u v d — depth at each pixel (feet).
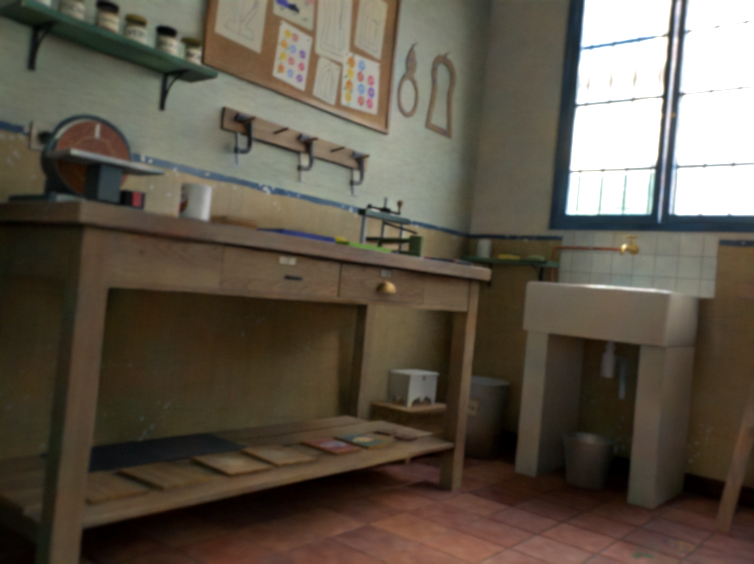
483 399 10.557
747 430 8.148
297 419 9.279
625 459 10.357
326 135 9.381
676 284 10.058
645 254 10.375
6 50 6.156
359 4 9.671
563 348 10.279
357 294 7.054
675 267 10.085
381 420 10.076
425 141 11.173
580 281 10.993
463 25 11.827
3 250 5.684
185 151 7.658
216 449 7.186
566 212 11.377
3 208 5.393
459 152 11.975
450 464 8.720
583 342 10.855
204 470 6.420
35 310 6.488
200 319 7.950
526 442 9.923
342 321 9.866
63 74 6.560
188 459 6.748
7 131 6.201
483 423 10.582
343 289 6.882
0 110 6.147
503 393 10.709
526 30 12.008
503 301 11.883
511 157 12.002
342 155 9.559
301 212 9.101
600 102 11.168
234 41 8.032
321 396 9.620
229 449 7.237
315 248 6.369
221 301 8.168
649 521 8.263
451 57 11.605
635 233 10.495
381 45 10.093
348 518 7.297
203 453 6.976
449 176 11.779
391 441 8.447
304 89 8.947
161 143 7.418
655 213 10.456
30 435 6.525
